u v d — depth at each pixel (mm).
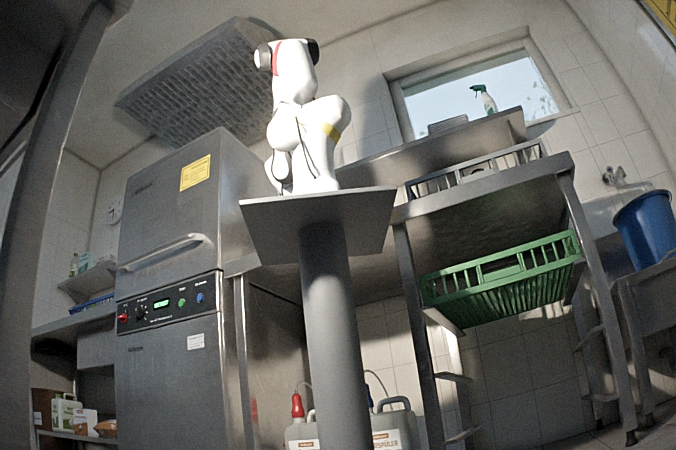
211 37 1960
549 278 1214
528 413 1551
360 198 934
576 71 1976
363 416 830
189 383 1429
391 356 1911
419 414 1755
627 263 1554
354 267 1702
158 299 1637
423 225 1443
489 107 1859
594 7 1754
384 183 2154
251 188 1933
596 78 1908
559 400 1511
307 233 1002
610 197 1696
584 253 1070
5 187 2598
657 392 1308
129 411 1514
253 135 2730
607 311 979
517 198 1350
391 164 2010
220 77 2226
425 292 1268
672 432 728
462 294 1215
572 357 1552
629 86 1758
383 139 2358
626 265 1554
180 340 1516
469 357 1756
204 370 1420
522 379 1618
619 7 1460
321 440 818
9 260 321
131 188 1997
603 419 1388
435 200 1288
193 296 1555
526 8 2270
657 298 1085
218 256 1559
